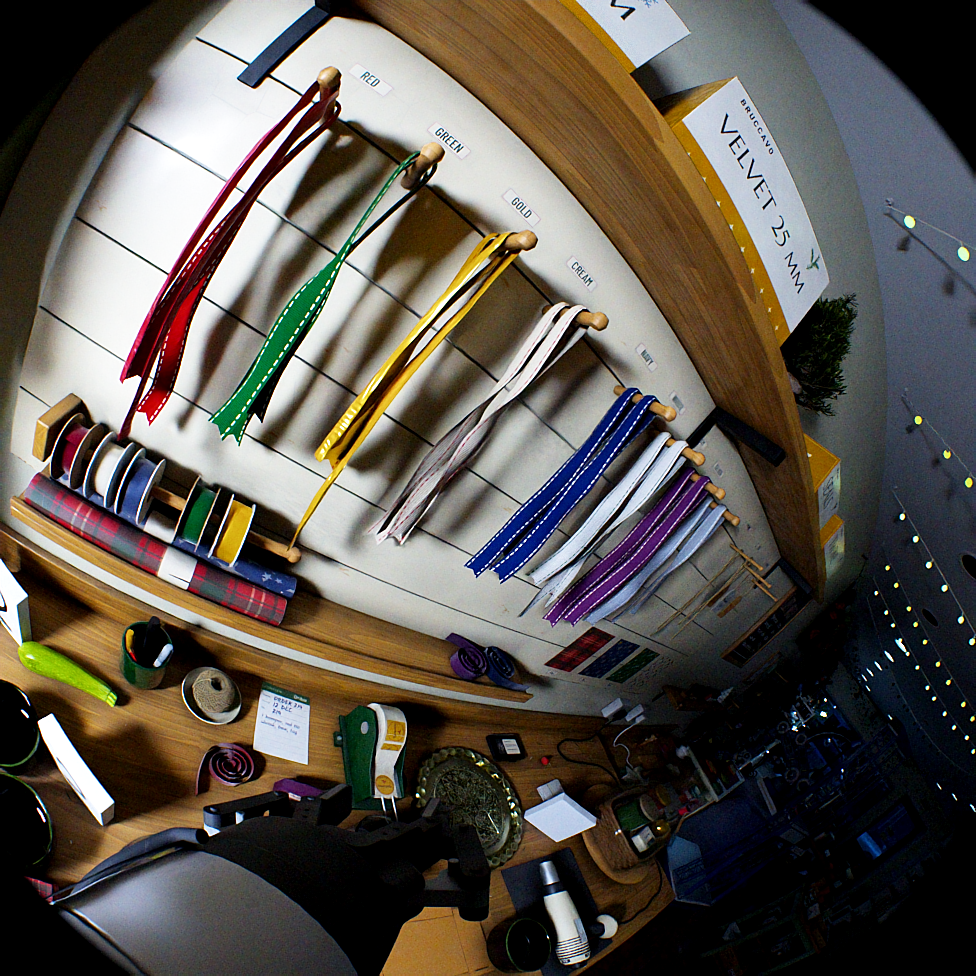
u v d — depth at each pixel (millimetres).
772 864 2143
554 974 411
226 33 156
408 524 421
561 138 268
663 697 1435
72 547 302
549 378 482
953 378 488
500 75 220
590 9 137
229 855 67
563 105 219
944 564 904
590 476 485
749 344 342
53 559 400
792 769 1739
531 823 782
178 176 236
